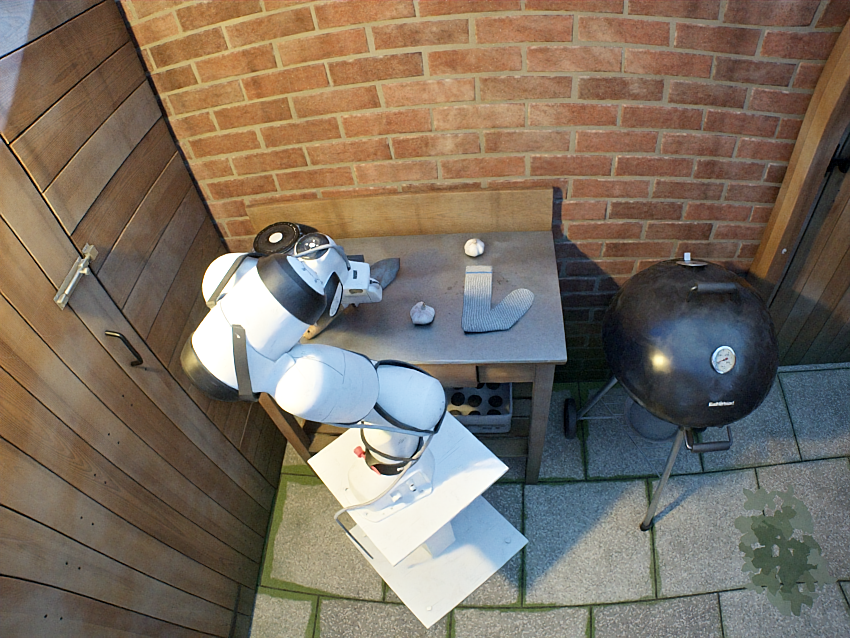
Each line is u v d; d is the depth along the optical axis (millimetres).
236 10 979
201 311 1421
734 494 1608
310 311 628
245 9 979
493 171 1304
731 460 1694
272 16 998
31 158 755
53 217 830
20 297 751
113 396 1020
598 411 1923
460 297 1284
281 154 1303
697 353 1049
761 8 852
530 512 1713
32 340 780
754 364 1030
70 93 833
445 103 1163
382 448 988
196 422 1368
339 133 1246
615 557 1558
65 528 813
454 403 1725
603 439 1846
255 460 1716
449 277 1332
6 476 693
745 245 1388
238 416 1619
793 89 979
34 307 787
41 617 727
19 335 747
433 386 878
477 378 1277
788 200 1158
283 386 646
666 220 1364
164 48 1047
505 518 1711
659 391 1092
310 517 1794
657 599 1435
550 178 1304
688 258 1251
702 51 961
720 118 1084
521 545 1629
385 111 1191
